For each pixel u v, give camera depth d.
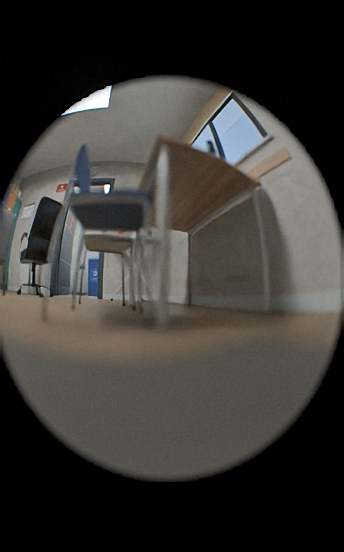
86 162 0.631
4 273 0.672
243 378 0.148
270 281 0.780
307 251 0.495
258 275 0.882
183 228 1.645
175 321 0.656
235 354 0.233
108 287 2.496
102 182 2.534
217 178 0.798
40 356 0.143
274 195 0.679
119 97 0.998
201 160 0.662
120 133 1.856
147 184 0.901
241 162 0.910
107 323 0.538
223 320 0.634
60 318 0.484
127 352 0.275
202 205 1.153
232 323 0.550
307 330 0.248
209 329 0.483
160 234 0.532
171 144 0.561
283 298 0.661
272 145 0.544
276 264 0.732
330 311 0.317
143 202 0.576
